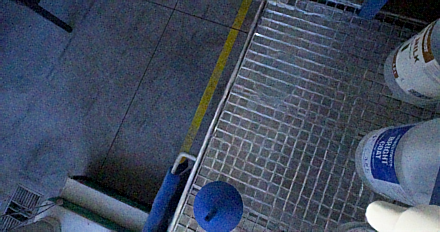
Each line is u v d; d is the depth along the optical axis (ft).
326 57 1.913
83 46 4.907
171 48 4.698
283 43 1.974
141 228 3.678
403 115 1.886
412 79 1.534
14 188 4.543
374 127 1.893
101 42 4.880
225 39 4.613
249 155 1.955
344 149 1.888
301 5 2.082
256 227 1.858
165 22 4.807
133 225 3.697
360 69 1.980
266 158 1.814
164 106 4.512
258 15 2.009
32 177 4.544
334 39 1.917
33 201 4.474
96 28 4.947
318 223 1.818
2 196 4.545
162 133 4.428
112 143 4.491
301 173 1.770
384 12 1.907
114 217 3.748
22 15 5.190
